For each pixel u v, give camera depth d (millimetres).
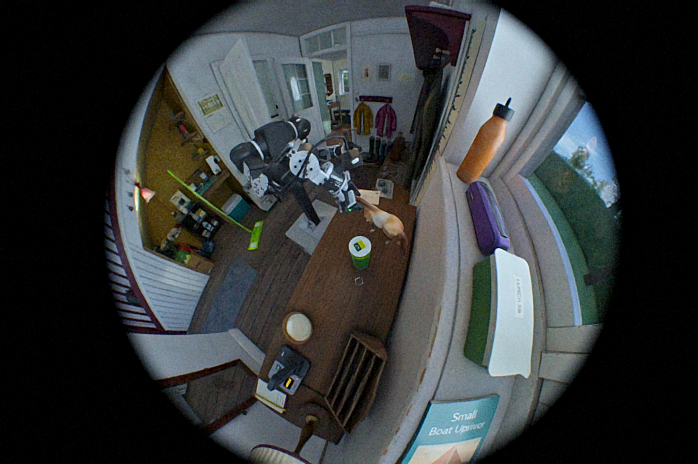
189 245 995
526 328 68
